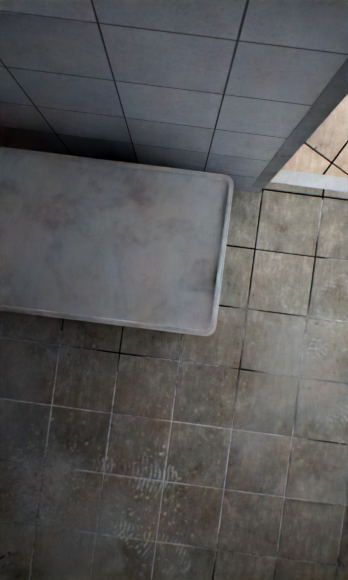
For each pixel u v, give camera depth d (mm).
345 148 1724
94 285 1252
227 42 734
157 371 1722
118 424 1721
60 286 1252
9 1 699
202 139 1212
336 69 774
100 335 1724
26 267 1253
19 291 1253
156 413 1721
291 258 1722
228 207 1246
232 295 1723
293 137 1108
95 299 1252
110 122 1173
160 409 1721
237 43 733
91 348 1724
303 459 1717
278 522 1716
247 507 1717
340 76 792
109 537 1719
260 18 661
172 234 1252
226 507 1718
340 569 1714
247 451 1719
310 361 1720
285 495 1717
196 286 1251
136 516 1719
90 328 1724
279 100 920
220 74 843
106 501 1720
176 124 1127
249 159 1333
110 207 1253
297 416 1719
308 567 1715
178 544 1719
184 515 1718
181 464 1719
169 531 1718
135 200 1253
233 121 1061
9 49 852
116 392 1722
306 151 1725
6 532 1720
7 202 1254
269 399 1719
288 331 1721
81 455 1721
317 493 1717
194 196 1252
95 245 1252
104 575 1718
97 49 810
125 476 1721
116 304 1251
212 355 1721
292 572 1715
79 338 1724
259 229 1723
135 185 1253
